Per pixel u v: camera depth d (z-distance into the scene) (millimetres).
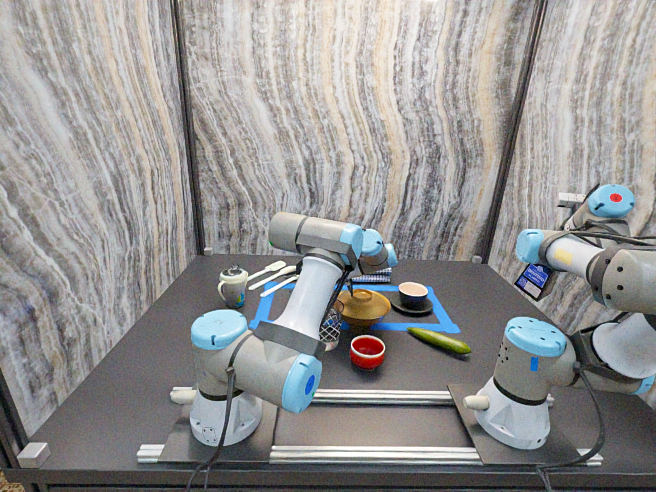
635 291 375
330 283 568
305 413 676
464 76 1211
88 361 751
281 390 477
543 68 1124
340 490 599
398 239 1432
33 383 605
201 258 1378
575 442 640
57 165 645
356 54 1178
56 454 575
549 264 566
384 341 909
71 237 687
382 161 1313
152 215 1018
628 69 811
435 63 1194
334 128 1265
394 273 1321
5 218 541
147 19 955
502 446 596
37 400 615
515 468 586
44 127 612
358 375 784
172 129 1137
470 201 1379
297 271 919
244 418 594
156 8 1004
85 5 706
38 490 592
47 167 621
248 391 512
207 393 559
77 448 586
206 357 530
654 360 486
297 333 511
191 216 1330
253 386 498
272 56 1175
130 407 672
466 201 1378
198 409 585
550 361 547
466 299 1148
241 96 1218
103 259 792
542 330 577
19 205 566
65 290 675
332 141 1282
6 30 533
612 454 619
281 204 1365
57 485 584
